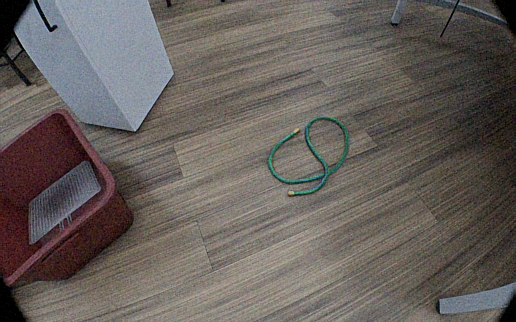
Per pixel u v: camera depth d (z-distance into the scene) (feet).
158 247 2.567
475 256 2.404
